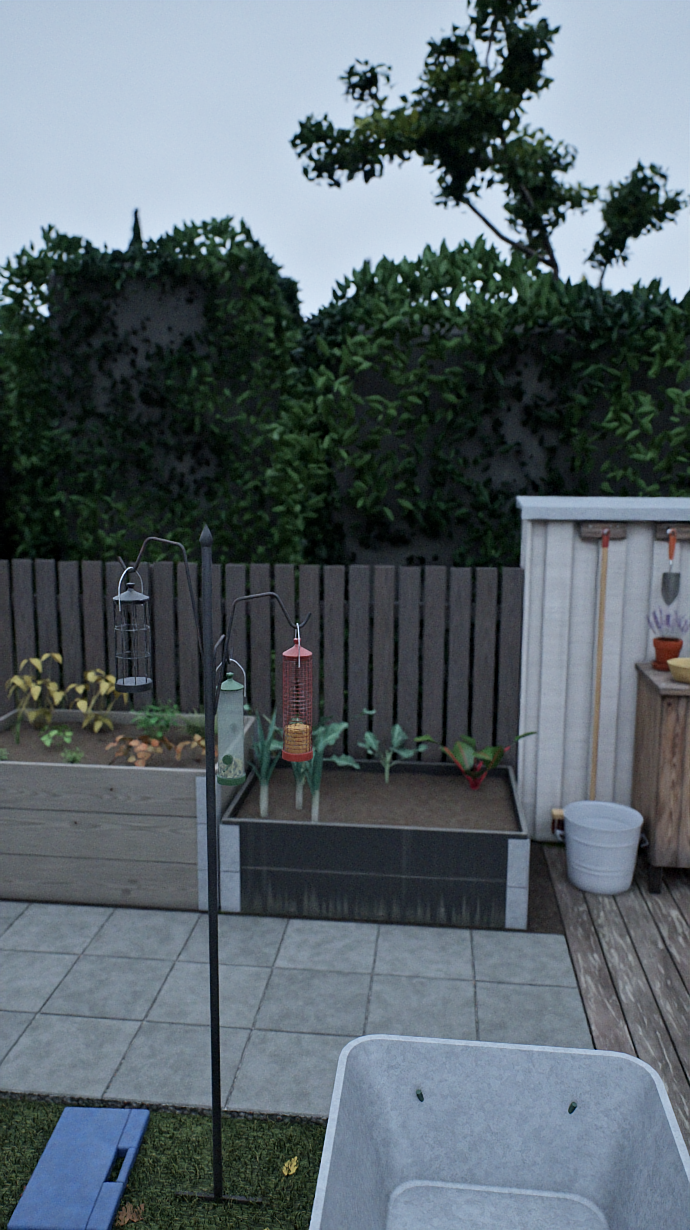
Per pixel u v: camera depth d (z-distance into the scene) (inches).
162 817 139.47
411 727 166.16
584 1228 67.88
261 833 138.06
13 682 173.57
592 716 162.16
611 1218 68.03
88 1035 109.82
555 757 164.05
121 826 140.46
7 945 130.36
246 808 147.79
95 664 171.08
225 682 86.35
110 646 170.20
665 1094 68.19
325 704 167.30
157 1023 112.27
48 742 151.86
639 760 156.92
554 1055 73.07
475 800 152.20
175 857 140.26
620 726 162.75
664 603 157.71
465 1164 72.12
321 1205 57.81
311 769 142.42
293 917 138.92
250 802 150.93
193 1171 89.53
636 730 159.79
